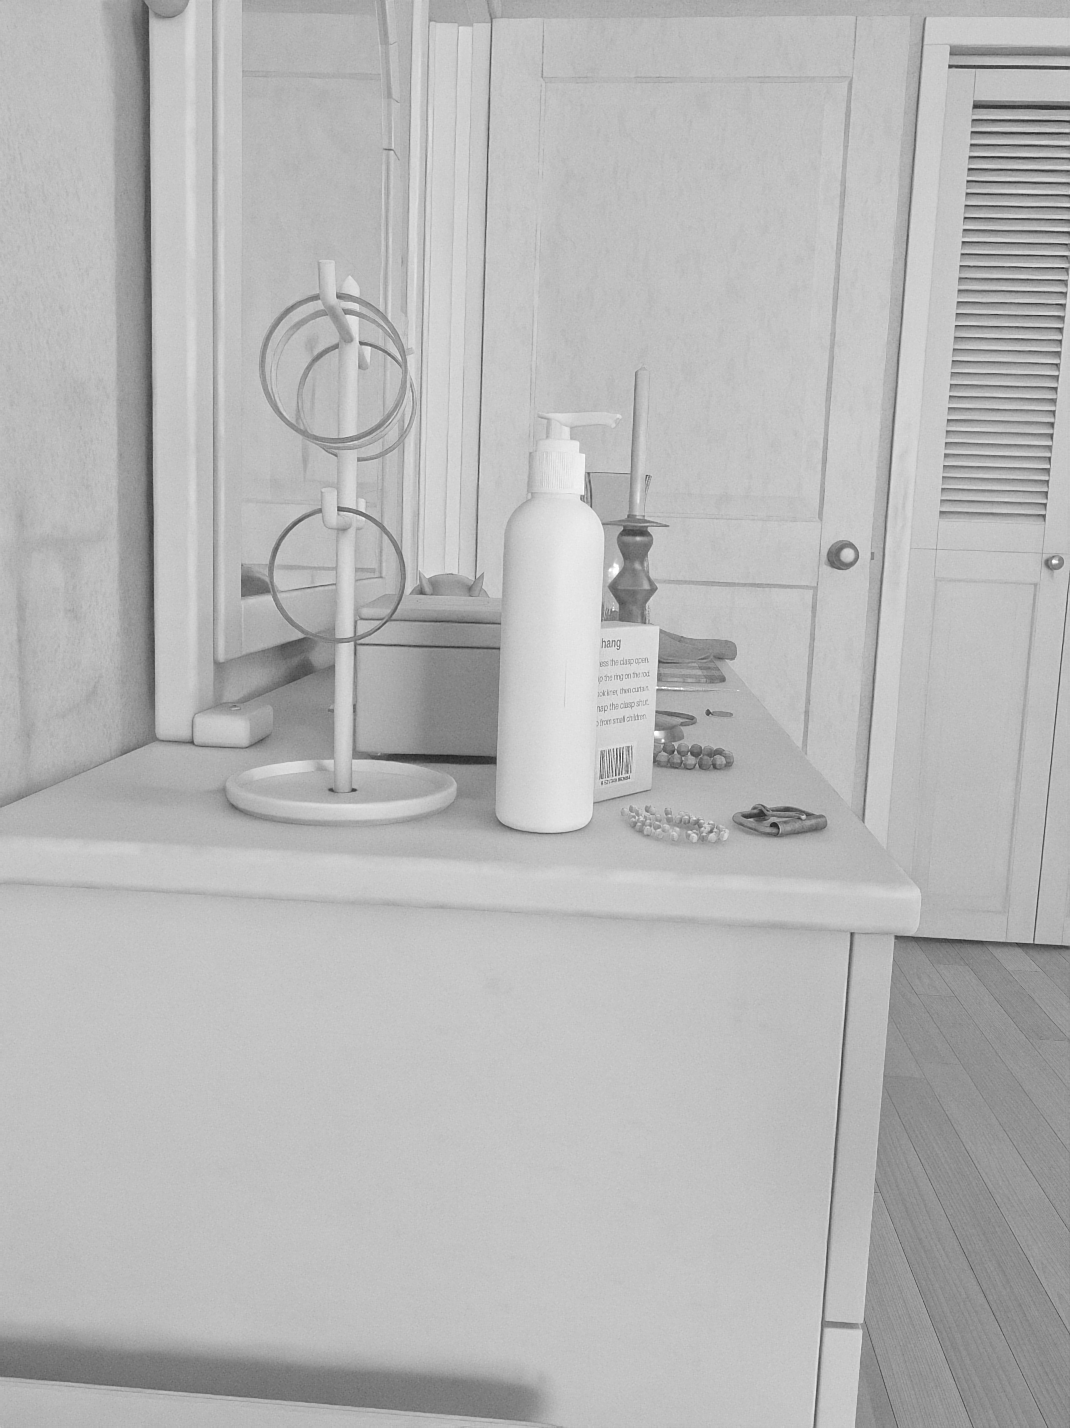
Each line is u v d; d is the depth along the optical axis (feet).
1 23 2.043
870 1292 5.055
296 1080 1.882
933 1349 4.709
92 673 2.513
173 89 2.458
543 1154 1.870
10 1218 1.951
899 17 8.053
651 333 8.507
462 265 8.667
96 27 2.396
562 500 1.906
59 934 1.877
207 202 2.564
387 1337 1.932
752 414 8.509
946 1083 7.065
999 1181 5.985
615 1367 1.911
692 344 8.488
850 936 1.793
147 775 2.300
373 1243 1.911
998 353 8.962
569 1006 1.833
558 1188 1.876
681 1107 1.843
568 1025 1.838
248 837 1.870
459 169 8.577
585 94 8.346
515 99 8.386
